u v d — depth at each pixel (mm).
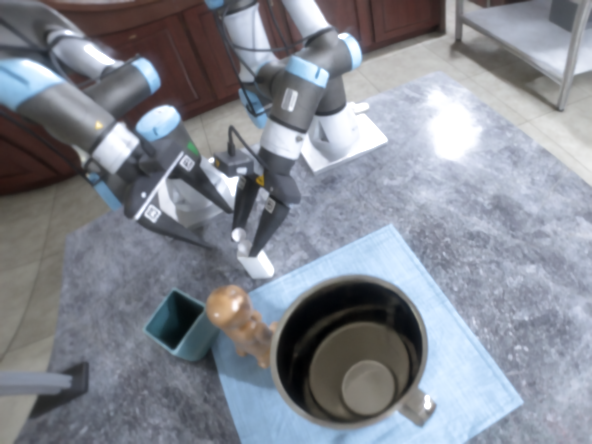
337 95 780
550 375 526
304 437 512
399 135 893
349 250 701
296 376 425
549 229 682
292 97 515
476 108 925
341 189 804
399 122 924
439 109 939
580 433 467
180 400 559
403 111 950
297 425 523
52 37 561
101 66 538
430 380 543
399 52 2809
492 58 2632
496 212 719
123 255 759
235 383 570
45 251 1965
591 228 672
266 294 662
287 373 406
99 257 765
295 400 374
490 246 673
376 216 746
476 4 3301
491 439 484
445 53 2732
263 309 644
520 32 2398
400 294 423
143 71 527
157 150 453
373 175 819
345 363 553
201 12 2039
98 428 539
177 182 741
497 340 568
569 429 473
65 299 704
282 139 535
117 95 507
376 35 2717
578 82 2375
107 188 606
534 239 672
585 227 675
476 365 548
